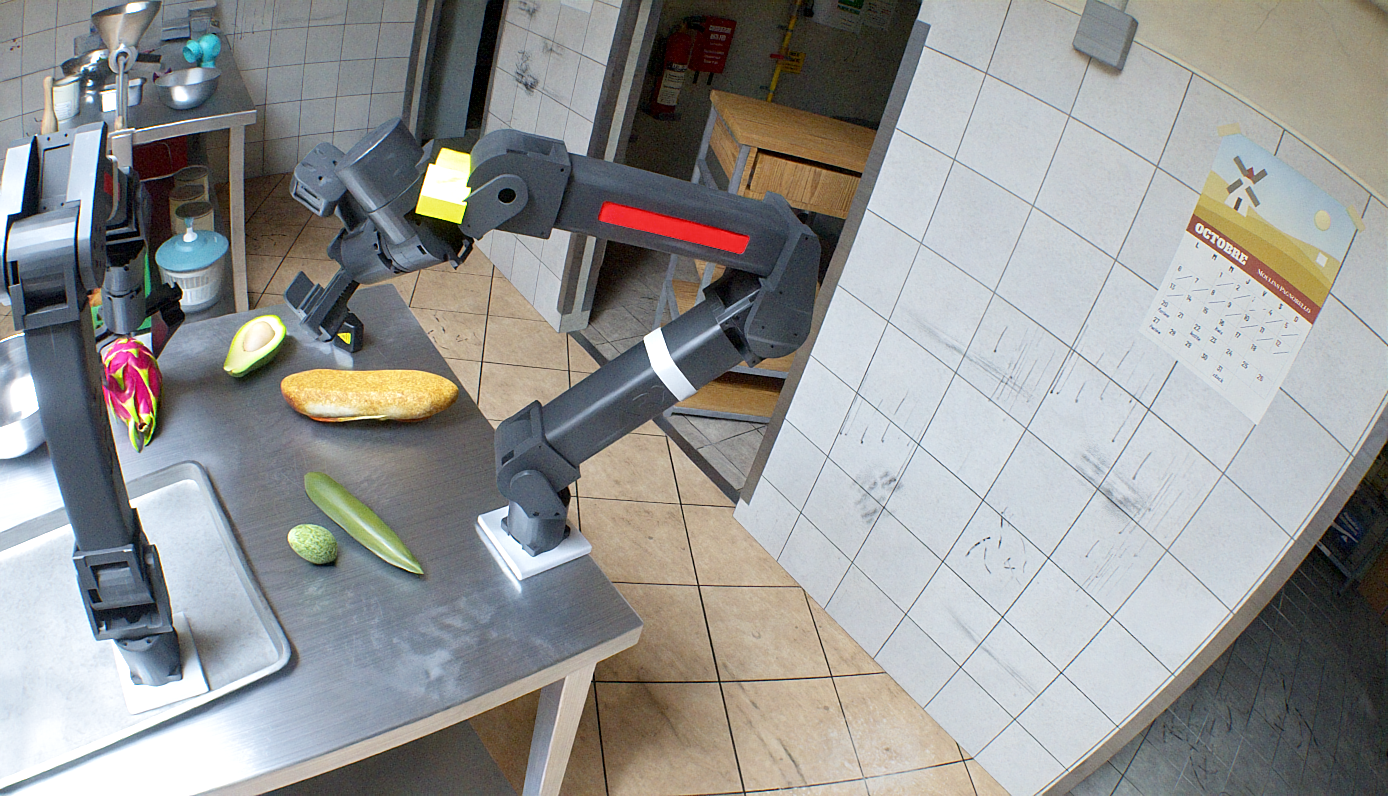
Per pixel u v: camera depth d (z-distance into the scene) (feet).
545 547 2.431
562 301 8.707
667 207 1.787
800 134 6.811
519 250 9.291
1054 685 4.675
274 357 2.910
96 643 1.595
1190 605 3.758
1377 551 8.834
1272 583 3.259
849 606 6.187
